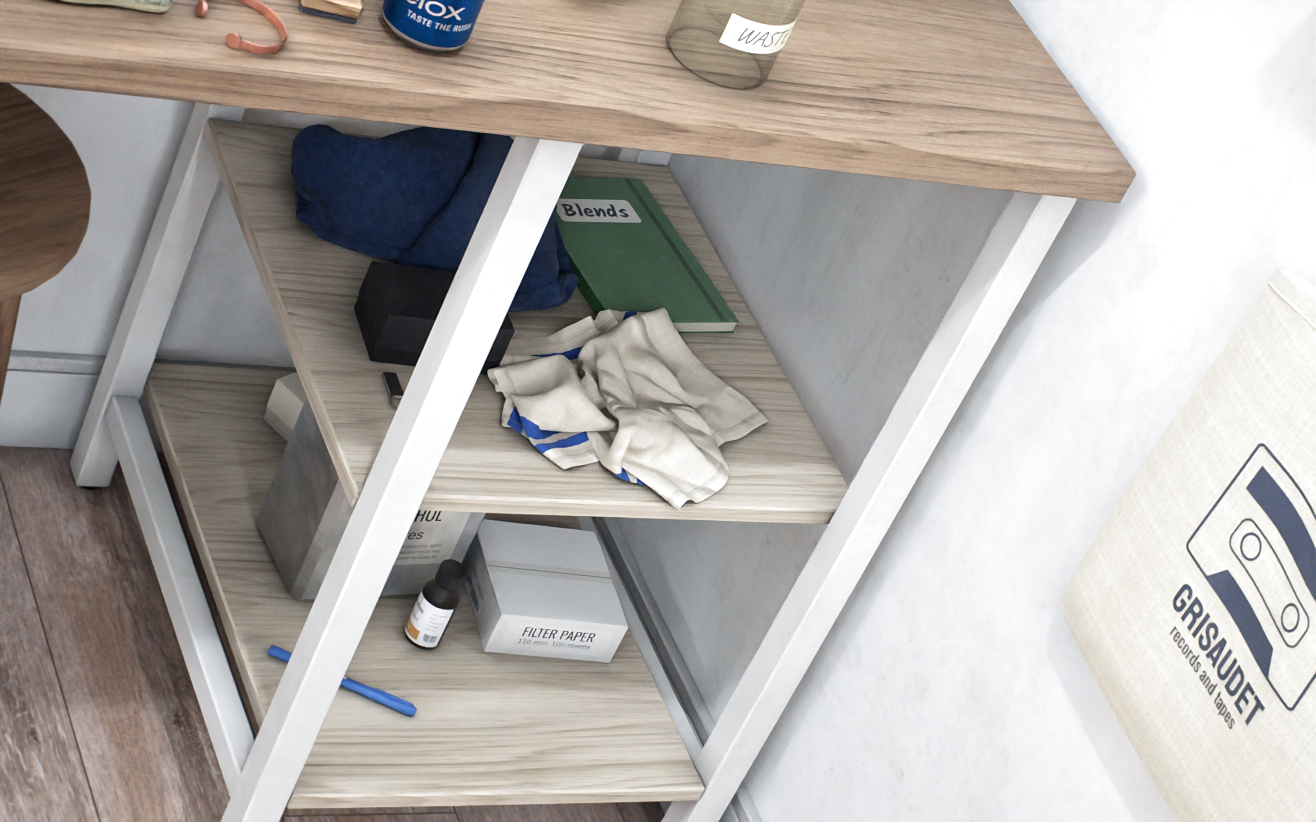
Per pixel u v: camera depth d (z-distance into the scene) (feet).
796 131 6.891
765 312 9.052
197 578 8.660
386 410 7.806
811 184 8.870
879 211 8.550
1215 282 7.260
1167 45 7.469
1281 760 6.771
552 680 8.848
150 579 9.208
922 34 7.559
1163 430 7.399
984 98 7.415
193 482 8.893
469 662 8.761
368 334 7.978
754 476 8.242
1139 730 7.259
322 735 8.267
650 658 9.211
